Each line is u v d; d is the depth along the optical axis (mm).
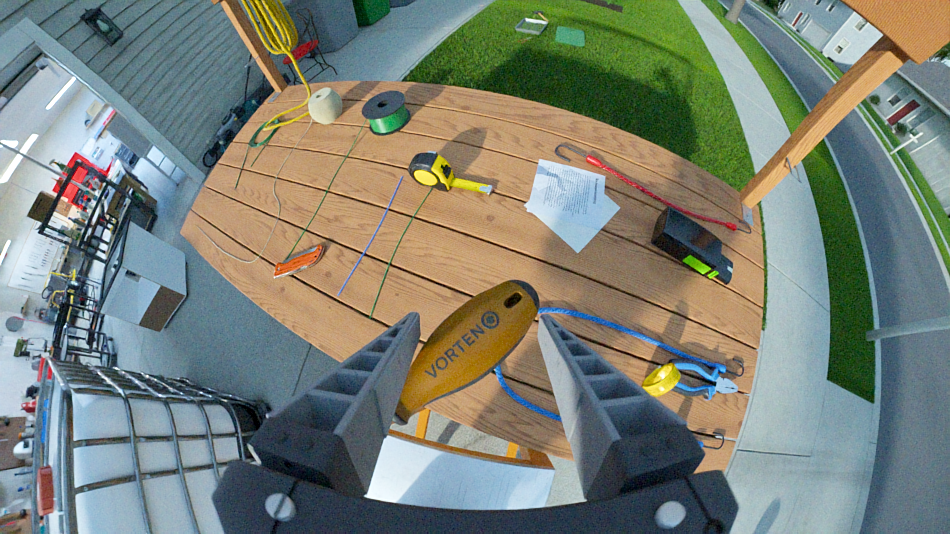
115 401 309
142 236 1050
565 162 520
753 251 435
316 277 486
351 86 666
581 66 1877
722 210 469
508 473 404
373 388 81
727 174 1478
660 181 497
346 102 640
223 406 935
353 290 473
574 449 80
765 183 374
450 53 1992
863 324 884
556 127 550
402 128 579
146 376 784
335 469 50
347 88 665
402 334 120
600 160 518
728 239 448
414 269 475
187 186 1990
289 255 505
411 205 513
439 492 399
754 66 2188
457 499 393
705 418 355
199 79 1283
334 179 552
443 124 572
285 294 482
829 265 1143
